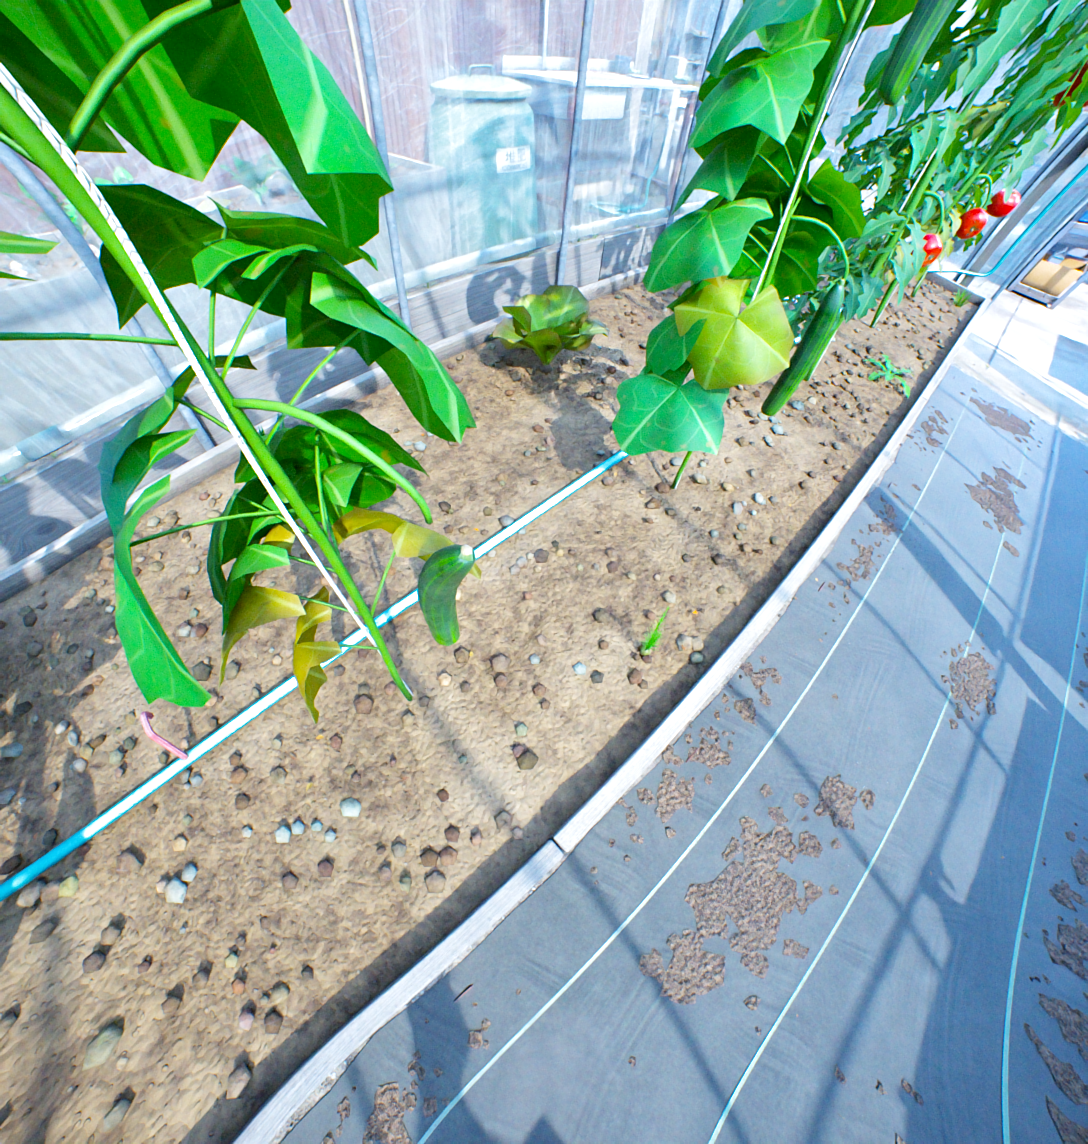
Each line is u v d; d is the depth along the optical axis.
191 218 0.171
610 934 0.692
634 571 0.678
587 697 0.571
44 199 0.432
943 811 0.808
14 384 1.067
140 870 0.418
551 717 0.554
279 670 0.563
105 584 0.606
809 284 0.494
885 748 0.885
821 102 0.320
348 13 1.278
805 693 0.951
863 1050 0.593
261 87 0.142
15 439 1.143
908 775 0.852
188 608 0.596
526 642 0.614
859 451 0.880
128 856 0.413
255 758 0.501
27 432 1.156
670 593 0.651
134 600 0.184
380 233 1.595
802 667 0.987
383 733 0.536
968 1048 0.601
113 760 0.467
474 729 0.537
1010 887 0.726
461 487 0.747
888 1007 0.623
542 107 1.836
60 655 0.534
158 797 0.459
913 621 1.070
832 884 0.735
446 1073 0.563
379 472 0.328
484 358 0.962
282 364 0.838
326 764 0.505
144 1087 0.328
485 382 0.905
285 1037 0.349
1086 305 2.789
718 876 0.748
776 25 0.342
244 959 0.385
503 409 0.870
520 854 0.469
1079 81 0.699
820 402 0.964
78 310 1.074
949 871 0.742
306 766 0.499
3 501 0.601
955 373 1.867
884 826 0.795
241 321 1.459
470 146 1.622
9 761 0.457
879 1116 0.556
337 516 0.378
